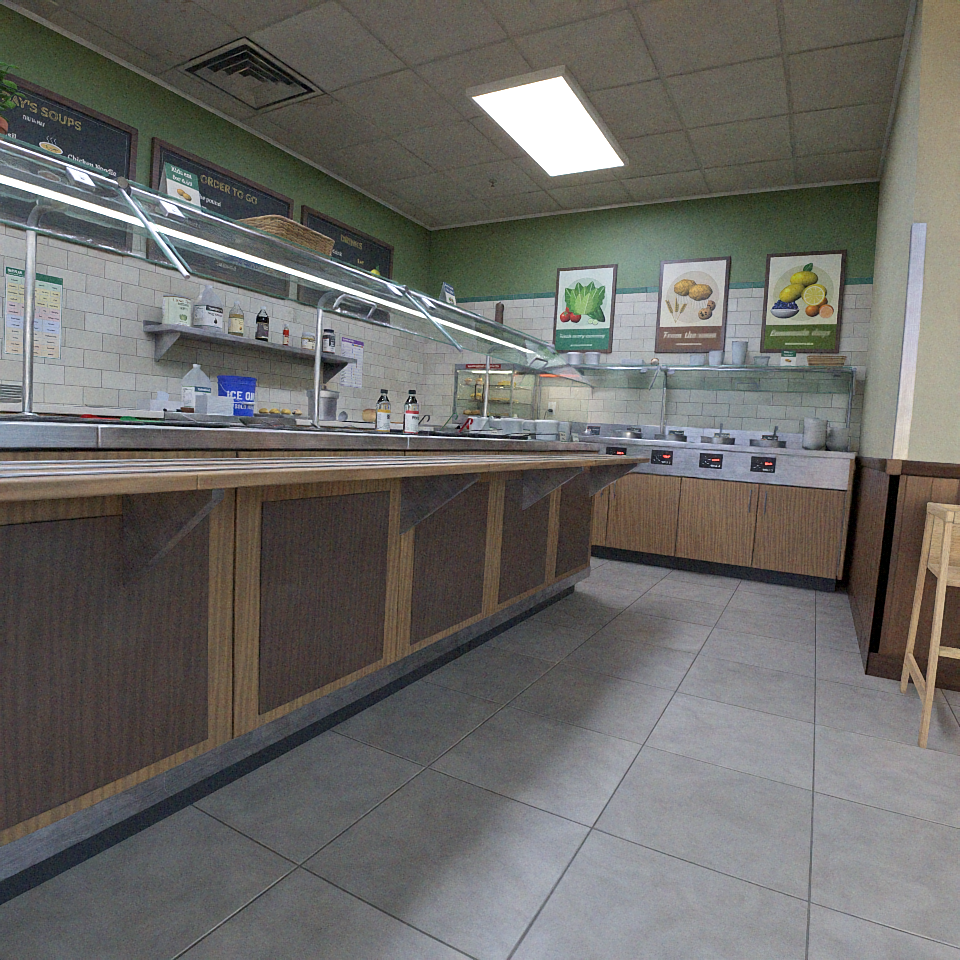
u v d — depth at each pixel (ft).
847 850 4.277
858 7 8.120
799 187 14.248
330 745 5.446
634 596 11.405
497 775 5.130
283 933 3.319
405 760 5.281
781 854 4.225
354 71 10.734
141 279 11.352
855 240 13.740
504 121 12.014
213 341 12.531
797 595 12.121
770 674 7.758
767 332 14.722
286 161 14.095
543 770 5.247
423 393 19.788
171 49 10.151
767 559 12.908
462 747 5.565
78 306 10.392
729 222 15.073
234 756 4.450
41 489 2.321
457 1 8.743
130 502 3.513
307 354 14.127
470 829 4.384
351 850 4.071
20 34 9.033
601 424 16.873
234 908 3.470
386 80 10.994
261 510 4.510
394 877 3.841
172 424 4.898
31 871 3.427
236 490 4.310
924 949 3.345
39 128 9.418
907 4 7.927
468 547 7.267
